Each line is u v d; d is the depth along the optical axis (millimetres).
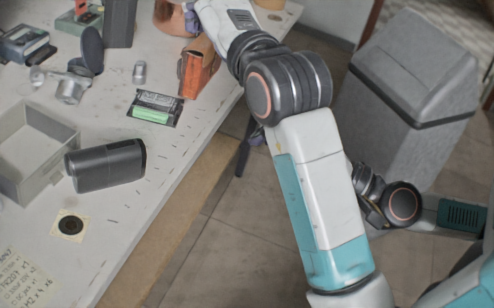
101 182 651
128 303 1131
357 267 446
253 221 1709
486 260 318
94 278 558
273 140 470
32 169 673
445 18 4439
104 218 638
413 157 1422
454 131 1472
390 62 1389
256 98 457
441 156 1552
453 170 2261
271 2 1342
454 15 4666
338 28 3011
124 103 854
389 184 630
